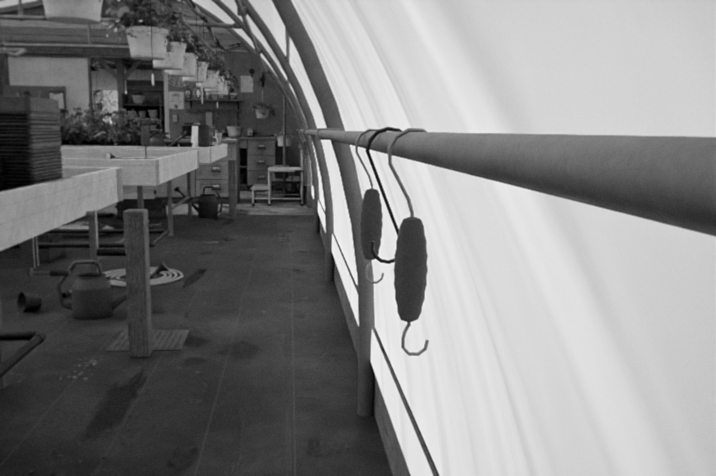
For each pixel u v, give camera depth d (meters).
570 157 0.238
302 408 2.528
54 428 2.329
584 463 0.654
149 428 2.340
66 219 2.216
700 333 0.396
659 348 0.452
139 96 15.080
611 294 0.508
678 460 0.463
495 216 0.770
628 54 0.381
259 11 4.209
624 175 0.197
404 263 0.607
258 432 2.322
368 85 1.469
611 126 0.429
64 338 3.319
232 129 11.171
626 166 0.198
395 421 1.869
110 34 9.874
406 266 0.607
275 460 2.128
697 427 0.427
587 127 0.464
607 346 0.539
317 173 6.800
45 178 2.138
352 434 2.318
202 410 2.496
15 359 2.165
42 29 9.775
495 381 0.953
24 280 4.549
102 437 2.267
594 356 0.573
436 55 0.804
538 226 0.630
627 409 0.530
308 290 4.388
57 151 2.250
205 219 7.736
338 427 2.371
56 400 2.567
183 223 7.384
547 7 0.463
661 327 0.442
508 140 0.314
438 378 1.413
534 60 0.517
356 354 3.138
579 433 0.652
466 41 0.669
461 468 1.254
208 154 6.230
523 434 0.852
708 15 0.303
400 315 0.619
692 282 0.389
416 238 0.605
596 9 0.400
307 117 4.482
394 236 1.783
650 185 0.183
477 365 1.051
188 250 5.758
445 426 1.375
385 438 2.192
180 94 11.560
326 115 2.281
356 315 2.951
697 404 0.420
